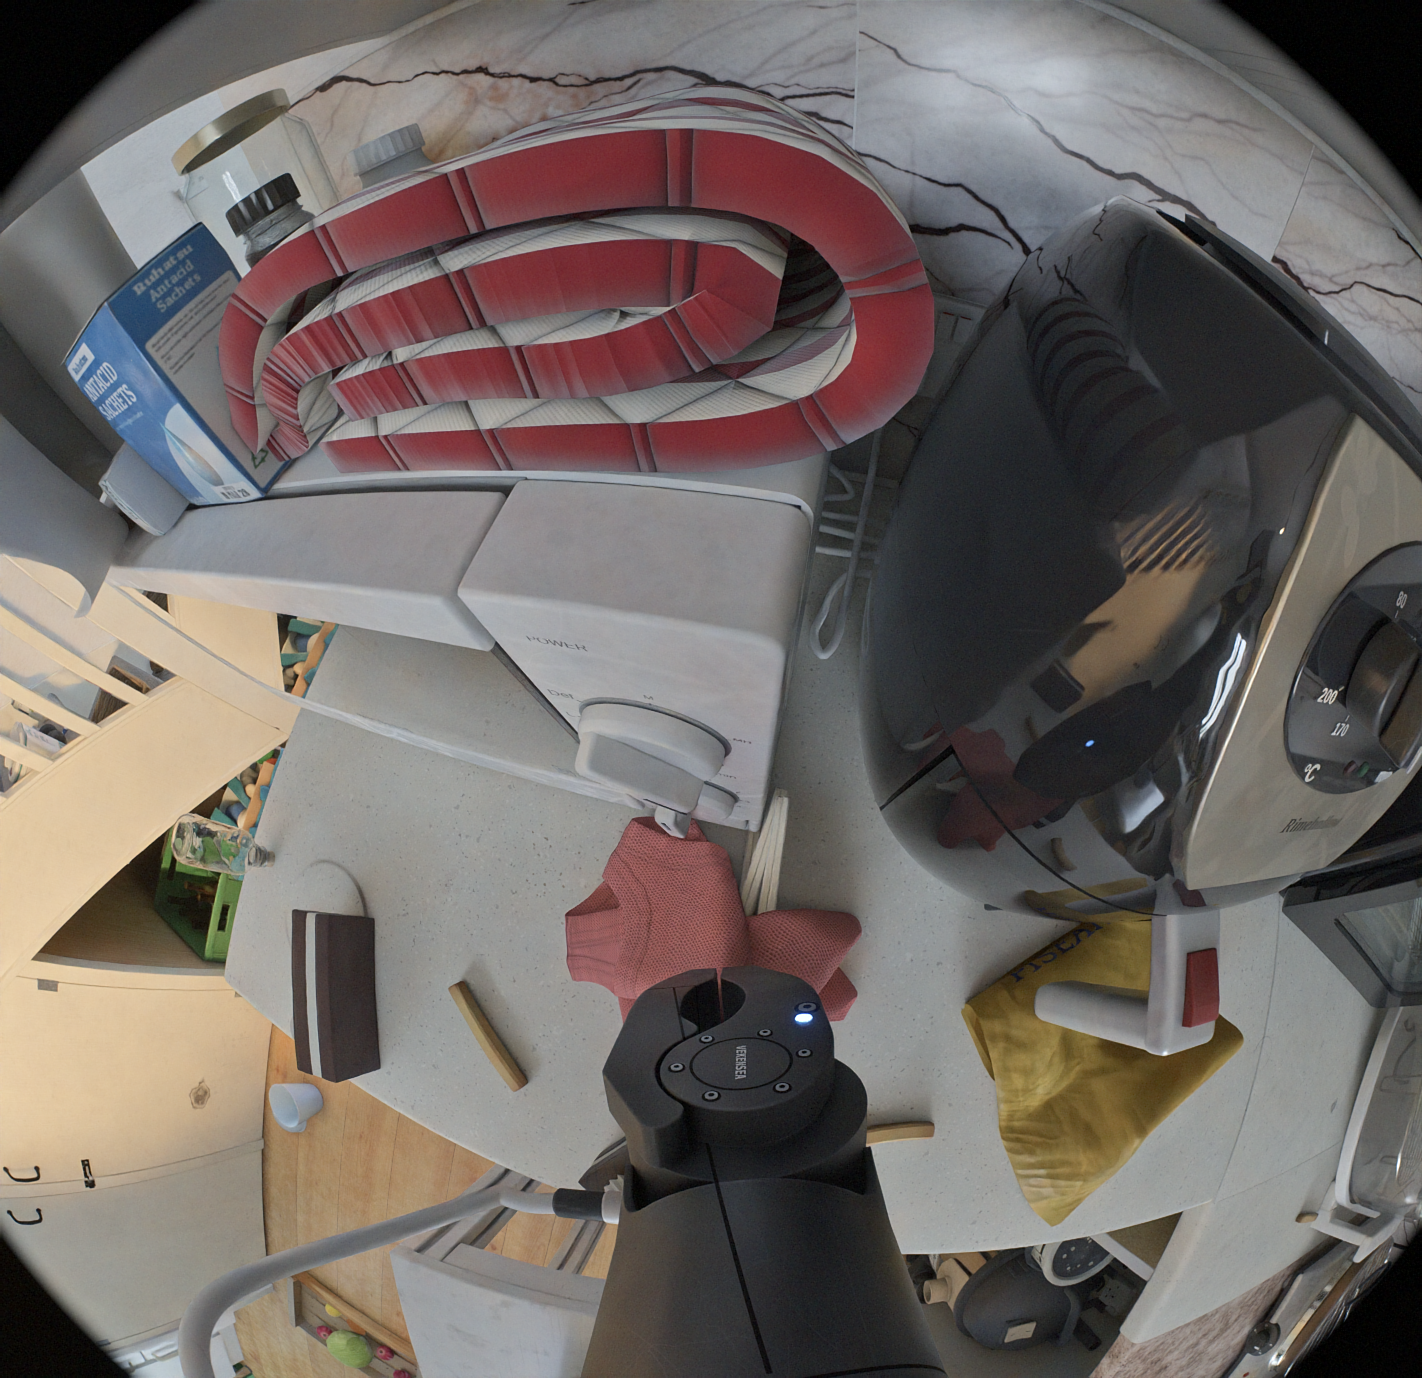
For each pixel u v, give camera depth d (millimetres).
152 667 1092
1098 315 74
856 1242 58
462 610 108
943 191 178
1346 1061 155
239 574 116
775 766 341
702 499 105
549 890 320
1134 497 77
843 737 344
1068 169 129
